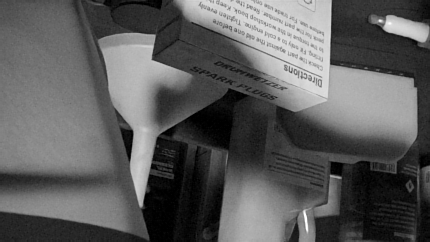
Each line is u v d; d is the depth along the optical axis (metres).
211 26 0.265
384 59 0.412
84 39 0.053
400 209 0.555
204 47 0.260
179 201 1.959
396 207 0.554
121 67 0.453
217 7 0.269
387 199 0.554
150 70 0.448
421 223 0.629
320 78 0.299
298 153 0.526
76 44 0.050
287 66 0.287
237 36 0.272
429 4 0.340
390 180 0.562
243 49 0.273
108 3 0.327
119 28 0.438
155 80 0.453
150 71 0.449
